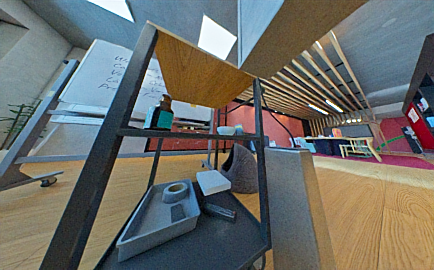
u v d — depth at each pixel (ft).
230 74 1.257
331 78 7.762
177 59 1.042
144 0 3.646
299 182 0.623
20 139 1.678
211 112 3.910
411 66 6.381
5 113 3.782
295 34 0.418
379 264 0.900
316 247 0.511
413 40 4.797
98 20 4.307
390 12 3.804
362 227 1.295
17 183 1.681
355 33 4.558
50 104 1.937
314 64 5.687
